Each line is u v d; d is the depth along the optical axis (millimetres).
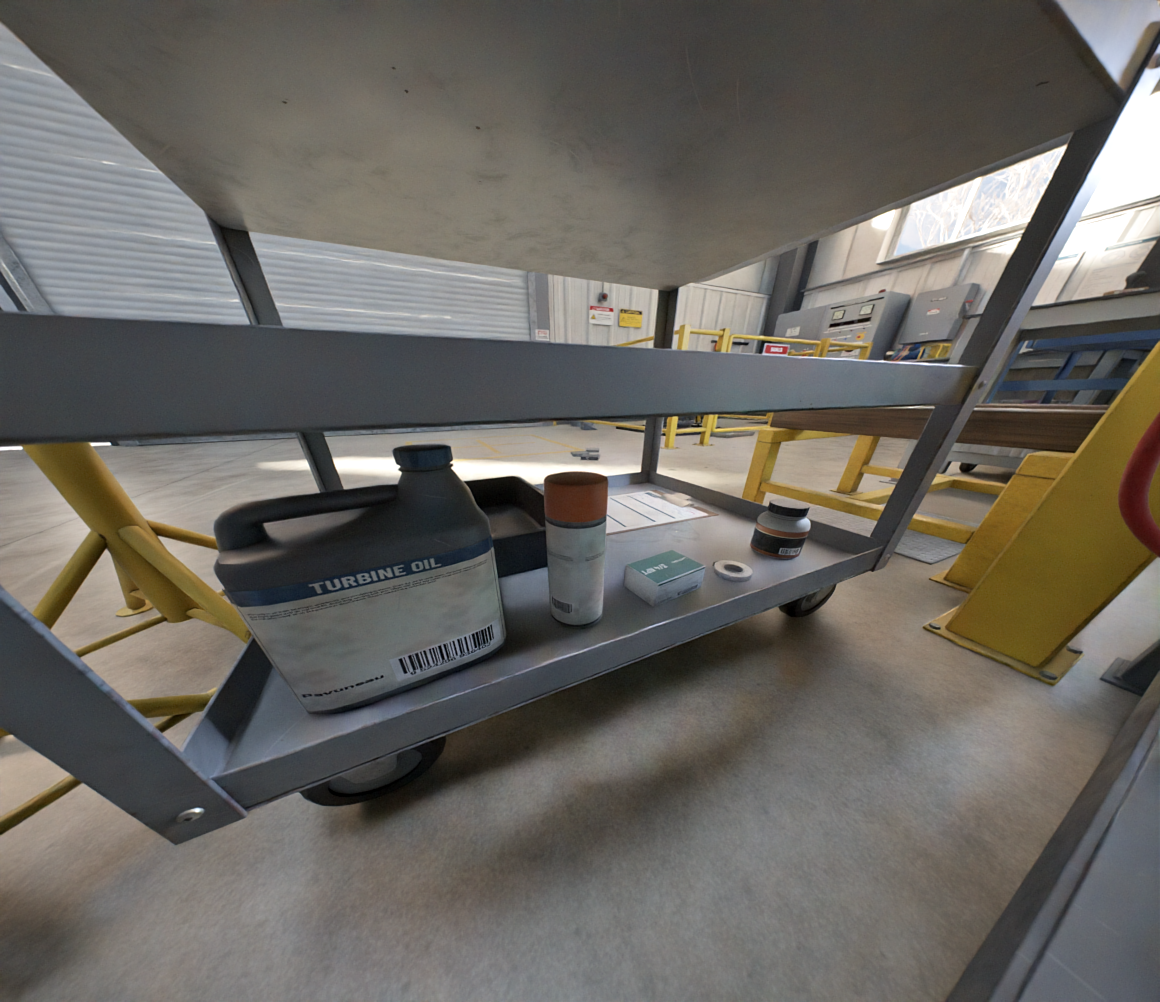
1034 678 466
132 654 524
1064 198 323
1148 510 337
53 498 1358
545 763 364
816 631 561
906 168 359
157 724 345
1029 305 352
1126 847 165
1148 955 133
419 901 265
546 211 437
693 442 2757
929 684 458
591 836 303
